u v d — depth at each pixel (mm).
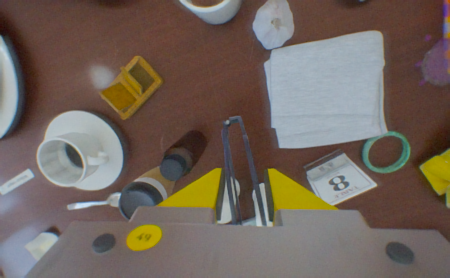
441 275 58
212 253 66
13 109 413
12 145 461
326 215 88
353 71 346
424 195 401
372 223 424
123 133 430
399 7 335
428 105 364
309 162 407
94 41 392
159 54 387
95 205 477
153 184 351
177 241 70
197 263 63
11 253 535
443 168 361
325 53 340
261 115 395
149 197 334
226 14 316
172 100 404
